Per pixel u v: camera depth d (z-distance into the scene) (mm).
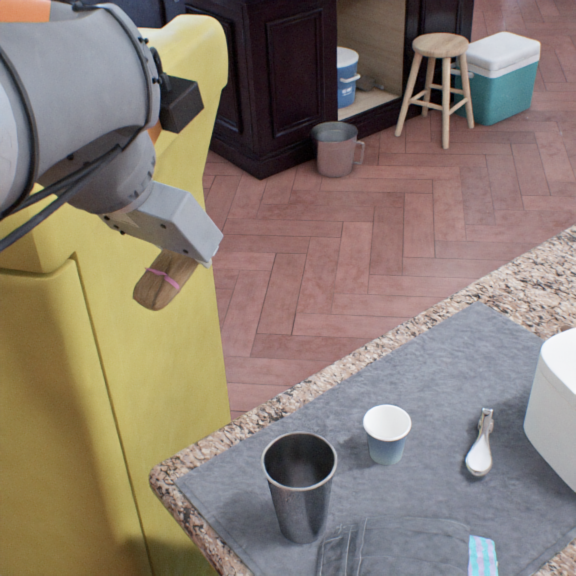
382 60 3968
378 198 3404
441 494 998
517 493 993
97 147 615
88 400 1131
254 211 3369
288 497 880
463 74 3721
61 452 1208
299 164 3688
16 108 461
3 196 468
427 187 3459
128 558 1351
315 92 3569
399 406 1125
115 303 1196
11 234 529
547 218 3209
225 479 1035
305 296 2870
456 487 1005
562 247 1430
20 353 1095
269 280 2961
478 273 2930
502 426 1085
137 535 1356
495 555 895
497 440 1065
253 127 3479
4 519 1376
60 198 571
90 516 1293
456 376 1168
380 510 983
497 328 1251
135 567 1374
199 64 1354
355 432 1089
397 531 890
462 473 1023
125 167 669
